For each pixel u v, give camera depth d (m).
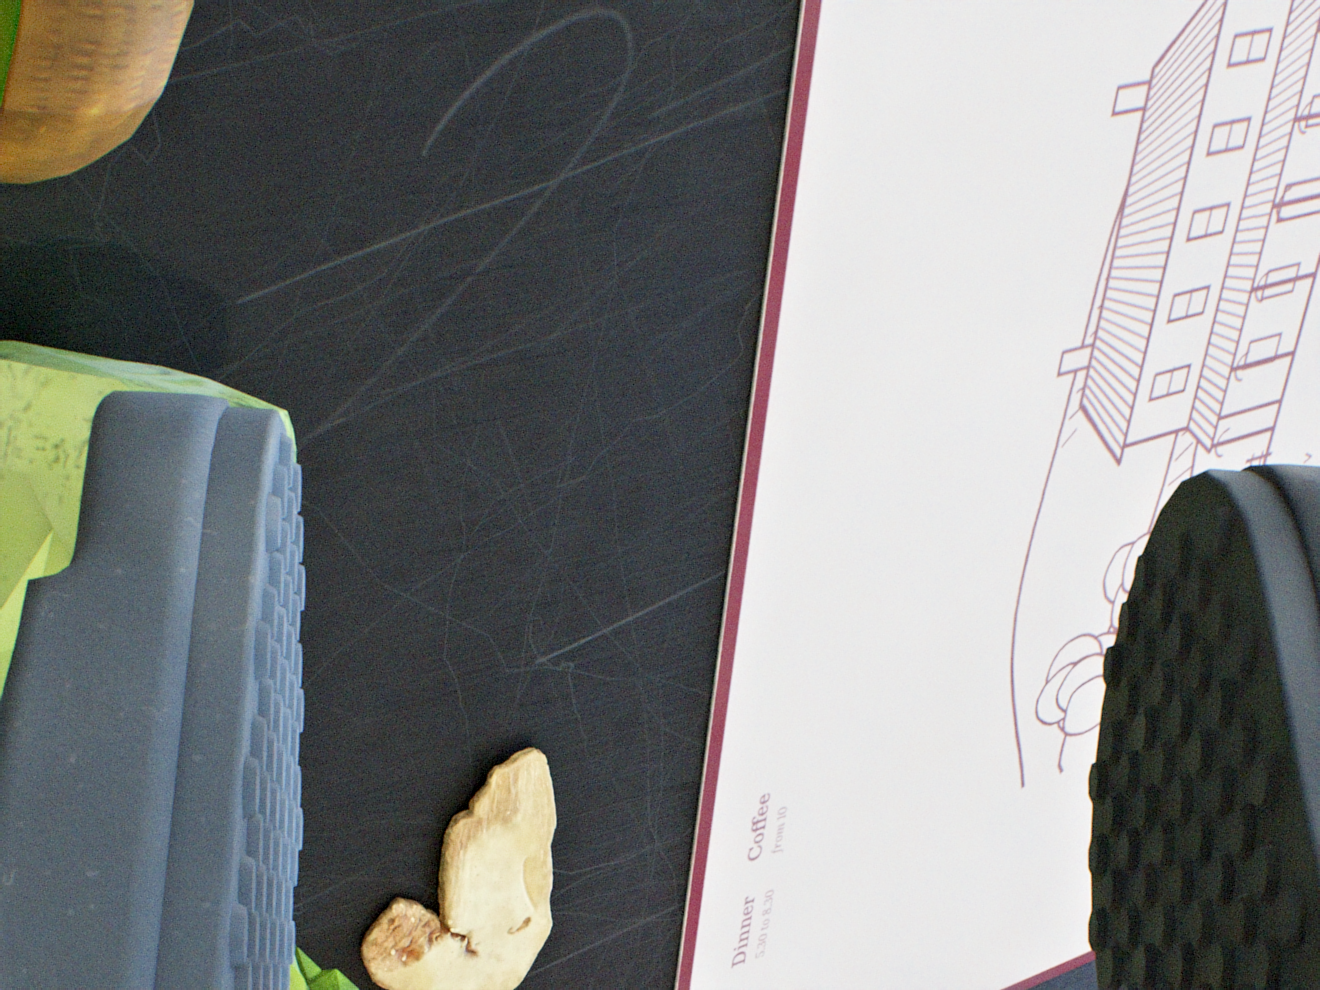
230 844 0.118
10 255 0.371
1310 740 0.128
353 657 0.459
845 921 0.599
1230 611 0.138
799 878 0.578
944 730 0.578
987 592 0.557
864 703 0.554
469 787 0.497
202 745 0.120
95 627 0.123
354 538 0.442
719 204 0.447
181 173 0.380
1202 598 0.143
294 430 0.421
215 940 0.115
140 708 0.120
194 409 0.133
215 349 0.402
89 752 0.118
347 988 0.432
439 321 0.426
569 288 0.438
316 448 0.426
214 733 0.121
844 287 0.476
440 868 0.503
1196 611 0.144
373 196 0.403
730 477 0.490
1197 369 0.556
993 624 0.566
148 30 0.307
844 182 0.460
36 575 0.349
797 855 0.572
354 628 0.455
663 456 0.476
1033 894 0.642
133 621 0.123
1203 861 0.142
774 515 0.502
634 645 0.501
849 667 0.544
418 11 0.388
